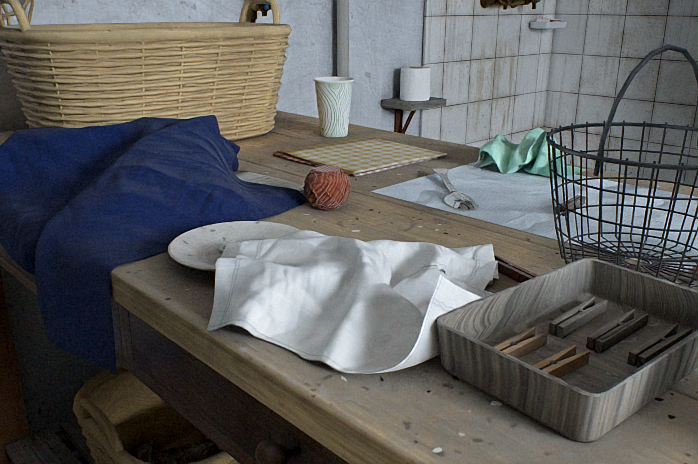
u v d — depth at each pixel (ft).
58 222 2.502
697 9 7.459
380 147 3.869
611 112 1.890
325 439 1.466
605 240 2.436
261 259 1.991
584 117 8.712
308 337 1.699
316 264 1.812
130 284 2.068
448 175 3.345
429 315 1.524
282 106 6.036
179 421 4.662
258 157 3.732
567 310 1.850
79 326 2.344
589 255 2.273
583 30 8.465
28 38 3.380
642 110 8.148
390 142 4.000
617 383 1.283
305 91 6.178
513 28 8.136
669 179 8.095
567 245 2.394
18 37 3.445
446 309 1.579
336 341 1.594
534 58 8.612
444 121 7.643
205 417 2.246
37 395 5.084
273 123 4.401
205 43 3.739
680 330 1.727
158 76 3.615
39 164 2.969
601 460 1.269
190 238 2.291
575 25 8.526
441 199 2.937
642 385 1.359
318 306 1.755
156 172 2.646
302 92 6.157
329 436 1.452
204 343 1.788
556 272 1.824
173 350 2.314
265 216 2.666
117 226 2.450
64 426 4.840
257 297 1.698
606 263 1.878
